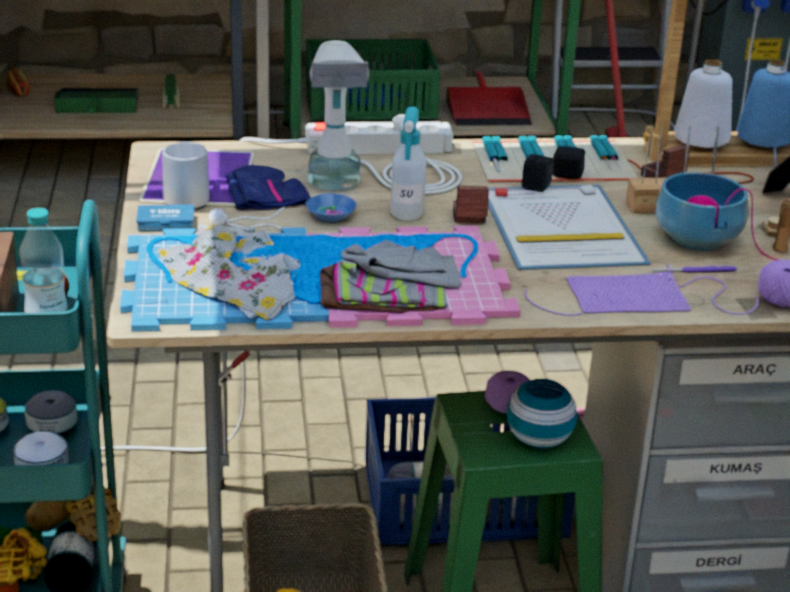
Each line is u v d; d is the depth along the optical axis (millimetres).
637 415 2489
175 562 2824
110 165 4500
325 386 3412
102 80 4625
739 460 2493
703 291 2318
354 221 2499
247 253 2339
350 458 3155
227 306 2192
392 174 2486
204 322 2147
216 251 2250
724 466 2496
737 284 2344
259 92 3979
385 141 2755
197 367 3467
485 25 4923
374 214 2527
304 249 2359
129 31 4782
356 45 4609
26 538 2494
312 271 2291
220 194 2566
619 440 2609
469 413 2519
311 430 3246
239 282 2226
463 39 4927
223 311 2178
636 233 2498
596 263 2383
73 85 4576
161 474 3078
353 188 2621
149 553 2845
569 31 4262
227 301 2205
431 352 3572
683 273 2371
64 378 2531
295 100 4274
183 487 3040
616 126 4645
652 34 5007
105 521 2386
